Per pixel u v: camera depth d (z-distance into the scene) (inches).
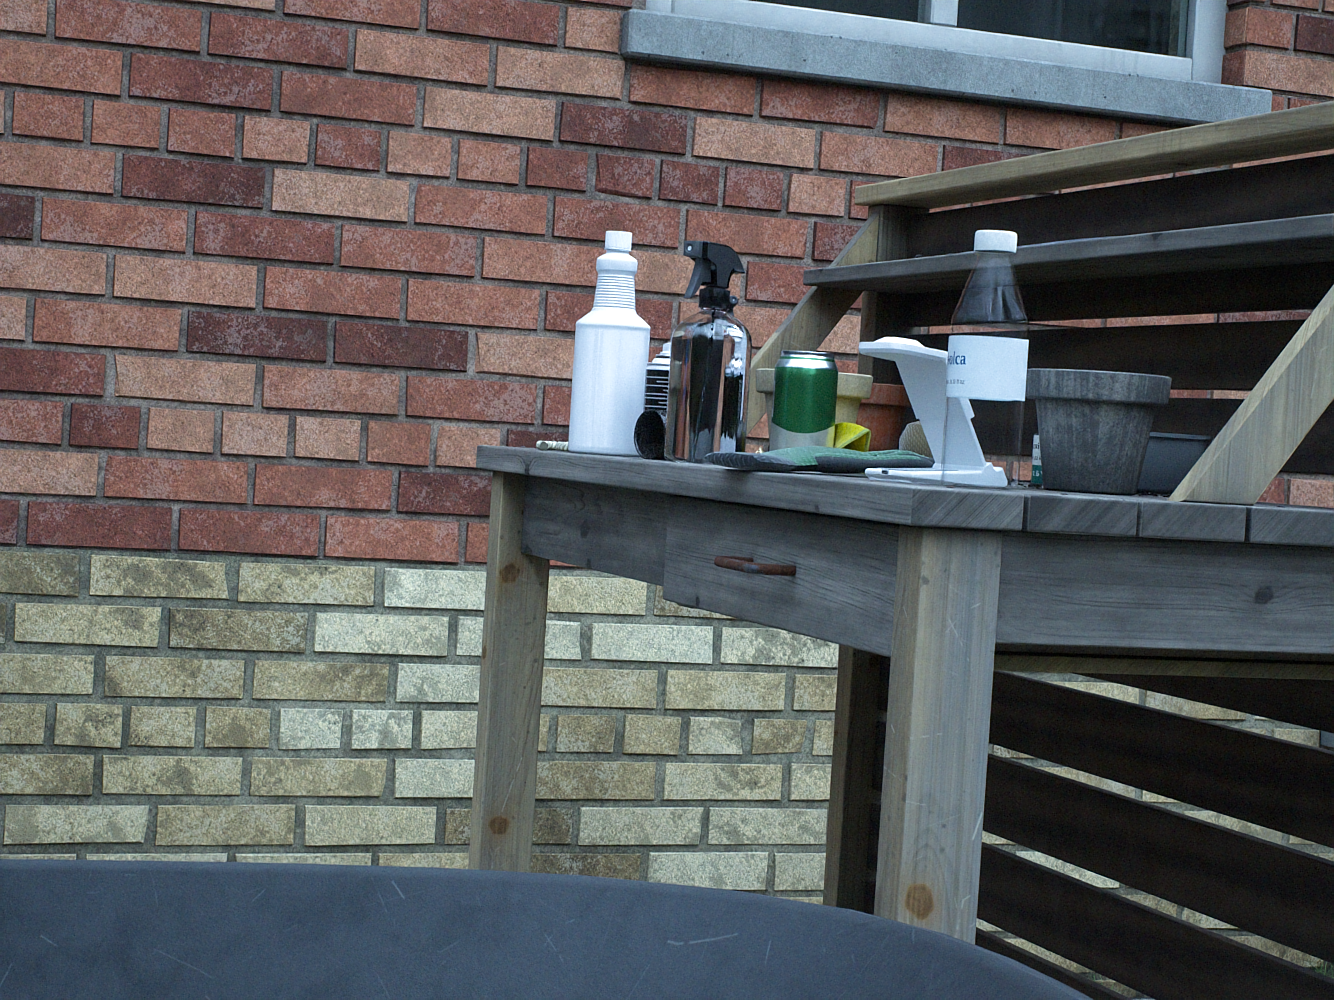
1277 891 90.10
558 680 151.13
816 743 157.54
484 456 116.72
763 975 49.80
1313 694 88.61
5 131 138.34
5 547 139.33
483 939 51.33
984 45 162.28
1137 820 99.58
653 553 98.86
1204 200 97.19
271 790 145.23
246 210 143.30
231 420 143.29
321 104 144.30
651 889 51.90
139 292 141.08
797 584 82.87
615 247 107.03
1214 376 95.85
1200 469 76.59
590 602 151.65
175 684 142.92
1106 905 101.54
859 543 78.26
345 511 146.21
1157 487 91.93
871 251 122.61
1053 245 97.09
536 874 52.35
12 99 138.39
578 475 102.67
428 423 147.74
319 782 146.17
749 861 156.18
